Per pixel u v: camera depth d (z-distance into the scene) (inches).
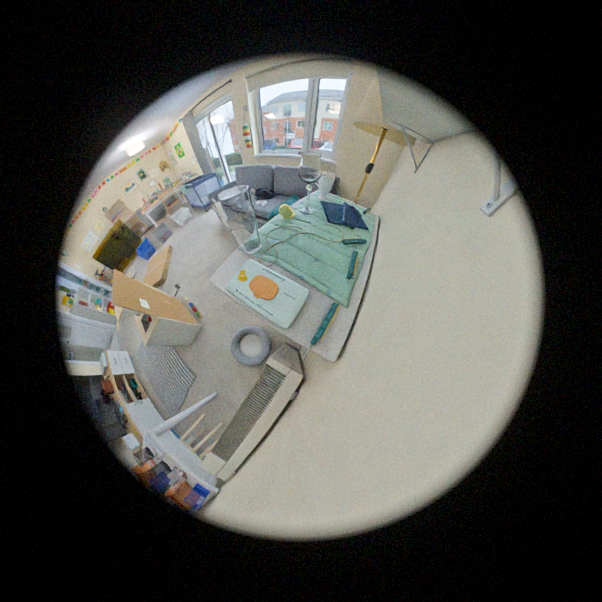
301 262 11.75
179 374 29.18
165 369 28.25
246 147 34.27
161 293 29.05
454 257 2.45
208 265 49.49
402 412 2.04
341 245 13.26
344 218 14.39
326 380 8.87
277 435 8.18
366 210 17.29
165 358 30.15
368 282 12.33
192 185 44.16
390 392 3.08
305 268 11.45
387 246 10.83
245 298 8.90
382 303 7.55
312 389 10.07
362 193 40.10
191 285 44.78
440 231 3.40
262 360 32.73
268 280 9.34
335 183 36.85
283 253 12.05
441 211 3.23
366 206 44.76
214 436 21.27
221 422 24.76
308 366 16.82
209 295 43.78
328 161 32.68
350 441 2.67
